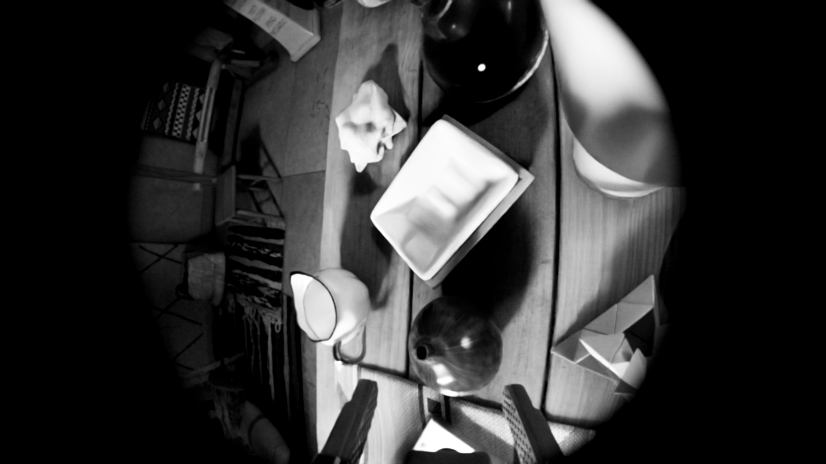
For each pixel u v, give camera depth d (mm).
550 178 204
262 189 1798
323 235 352
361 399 121
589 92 61
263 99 1965
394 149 293
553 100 206
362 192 317
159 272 1934
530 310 206
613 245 176
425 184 239
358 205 319
